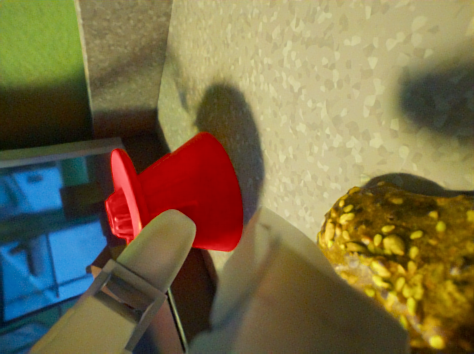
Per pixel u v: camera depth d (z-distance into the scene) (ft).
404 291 0.317
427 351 0.294
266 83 0.624
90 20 0.897
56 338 0.298
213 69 0.810
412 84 0.374
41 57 1.011
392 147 0.413
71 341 0.303
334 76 0.472
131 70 1.104
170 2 0.941
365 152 0.452
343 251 0.402
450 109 0.345
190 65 0.934
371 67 0.416
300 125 0.561
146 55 1.074
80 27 0.918
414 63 0.368
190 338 1.050
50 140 1.347
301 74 0.533
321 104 0.507
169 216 0.429
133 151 1.322
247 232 0.260
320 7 0.469
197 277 1.154
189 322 1.073
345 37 0.441
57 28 0.952
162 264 0.394
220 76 0.785
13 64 1.004
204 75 0.865
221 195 0.811
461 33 0.329
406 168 0.402
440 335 0.285
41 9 0.900
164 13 0.964
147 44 1.037
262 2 0.583
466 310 0.281
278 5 0.547
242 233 0.864
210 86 0.846
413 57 0.367
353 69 0.440
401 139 0.400
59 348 0.294
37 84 1.088
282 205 0.663
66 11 0.921
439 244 0.320
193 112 0.992
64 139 1.375
